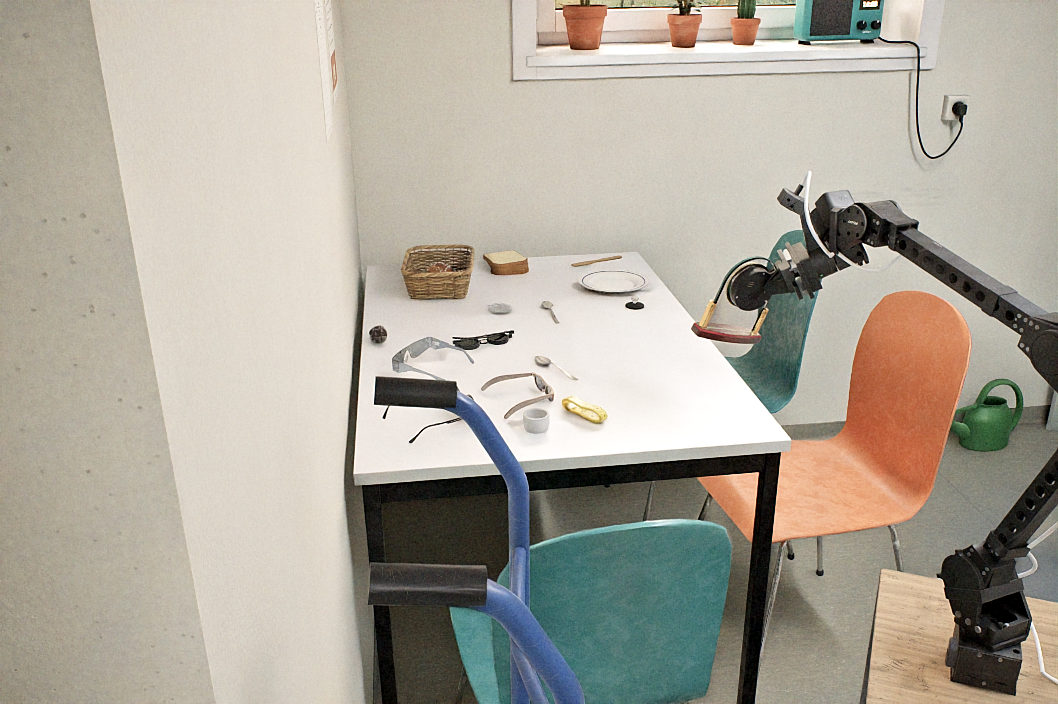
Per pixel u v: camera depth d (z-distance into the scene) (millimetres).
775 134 2893
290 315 1107
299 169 1305
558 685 782
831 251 1576
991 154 3016
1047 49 2908
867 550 2721
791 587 2569
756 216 2987
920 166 2998
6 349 498
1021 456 3207
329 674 1273
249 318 824
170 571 562
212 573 619
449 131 2755
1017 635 1417
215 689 605
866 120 2916
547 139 2803
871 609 2480
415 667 2298
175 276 571
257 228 901
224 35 789
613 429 1822
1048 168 3062
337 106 2218
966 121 2961
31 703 585
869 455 2276
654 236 2966
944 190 3041
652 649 1456
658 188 2908
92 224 480
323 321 1519
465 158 2792
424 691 2224
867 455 2281
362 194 2791
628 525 1289
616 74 2745
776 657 2318
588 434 1805
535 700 913
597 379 2032
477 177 2818
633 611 1399
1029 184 3074
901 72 2873
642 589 1375
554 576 1327
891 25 2975
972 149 3000
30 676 577
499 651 1408
